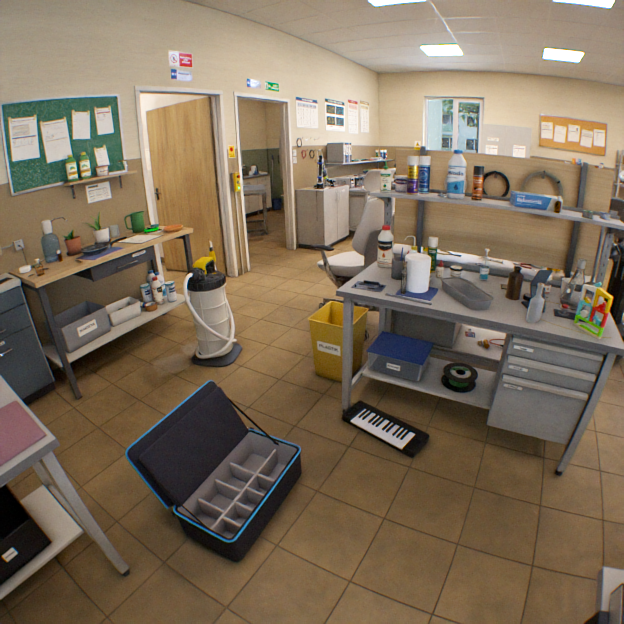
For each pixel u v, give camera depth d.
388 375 2.079
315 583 1.165
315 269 4.396
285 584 1.164
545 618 0.894
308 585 1.159
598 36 2.653
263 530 1.388
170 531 1.363
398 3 2.917
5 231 1.987
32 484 1.504
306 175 5.106
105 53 2.222
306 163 5.040
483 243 1.979
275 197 9.042
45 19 1.708
